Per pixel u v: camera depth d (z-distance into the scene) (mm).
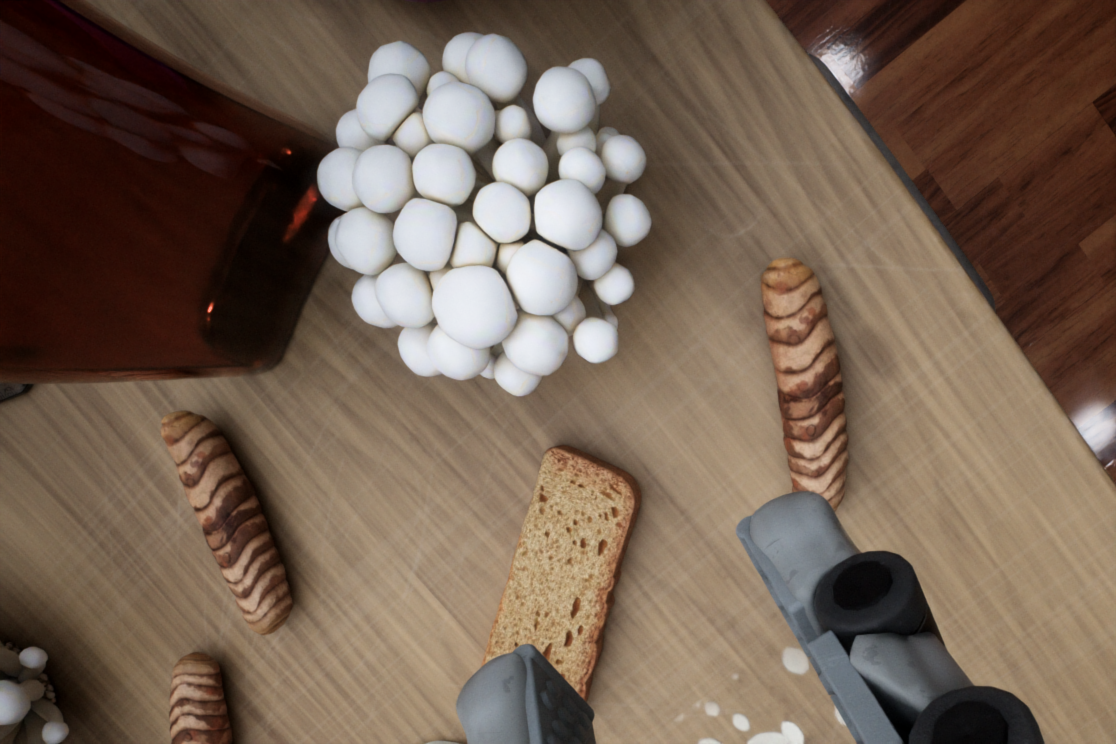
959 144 1128
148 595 363
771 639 355
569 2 298
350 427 341
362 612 360
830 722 363
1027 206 1143
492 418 337
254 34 305
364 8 301
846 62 1109
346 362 334
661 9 297
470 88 241
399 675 367
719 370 328
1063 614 346
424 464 343
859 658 101
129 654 371
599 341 271
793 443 316
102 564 361
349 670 367
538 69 304
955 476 334
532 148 248
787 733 365
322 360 334
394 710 371
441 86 240
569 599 340
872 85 1114
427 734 373
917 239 313
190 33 306
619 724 368
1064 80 1100
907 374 325
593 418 335
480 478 343
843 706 99
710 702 363
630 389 332
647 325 325
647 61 302
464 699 125
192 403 341
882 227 313
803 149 307
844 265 317
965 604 347
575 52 302
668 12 297
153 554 358
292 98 310
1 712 320
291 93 309
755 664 358
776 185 311
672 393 331
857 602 105
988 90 1109
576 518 331
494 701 121
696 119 306
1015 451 331
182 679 351
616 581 342
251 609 341
